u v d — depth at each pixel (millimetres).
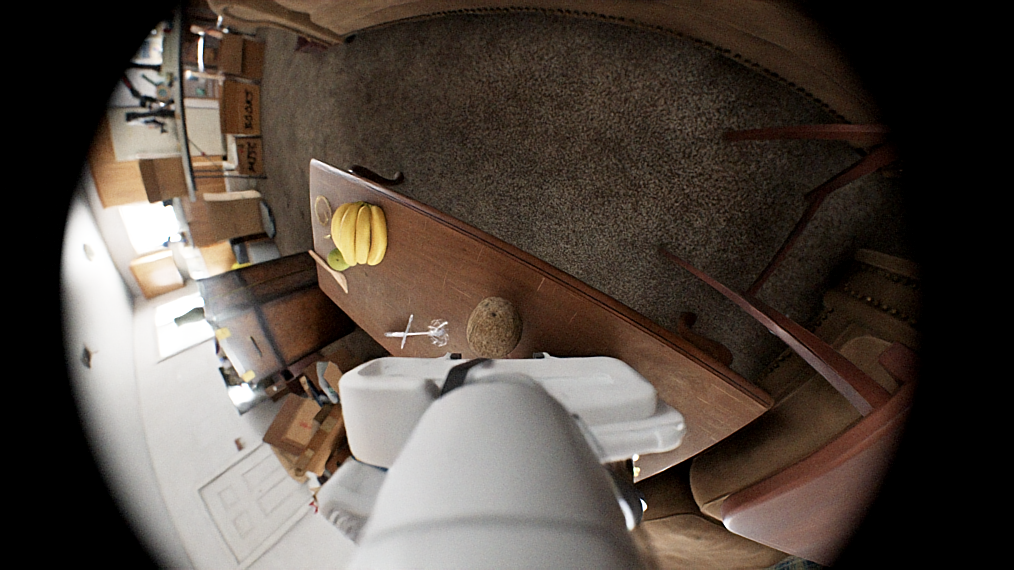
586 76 459
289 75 979
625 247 602
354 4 394
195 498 998
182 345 2011
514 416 55
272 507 1349
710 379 277
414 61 634
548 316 375
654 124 443
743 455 295
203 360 2045
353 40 681
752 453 279
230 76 951
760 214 393
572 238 661
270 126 1315
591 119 508
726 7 155
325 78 849
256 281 1048
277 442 1538
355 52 713
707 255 493
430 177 809
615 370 131
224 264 3155
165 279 2299
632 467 229
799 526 56
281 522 1288
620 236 591
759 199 380
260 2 308
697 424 310
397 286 541
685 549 372
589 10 304
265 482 1487
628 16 281
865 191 213
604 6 278
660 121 430
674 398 317
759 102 295
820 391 207
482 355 360
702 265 509
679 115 402
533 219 694
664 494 424
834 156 237
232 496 1221
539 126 572
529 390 74
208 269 2890
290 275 1205
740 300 291
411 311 552
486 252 384
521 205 697
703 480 352
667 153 454
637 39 362
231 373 865
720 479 316
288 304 1074
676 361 296
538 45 468
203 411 1624
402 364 148
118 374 1012
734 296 304
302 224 1515
